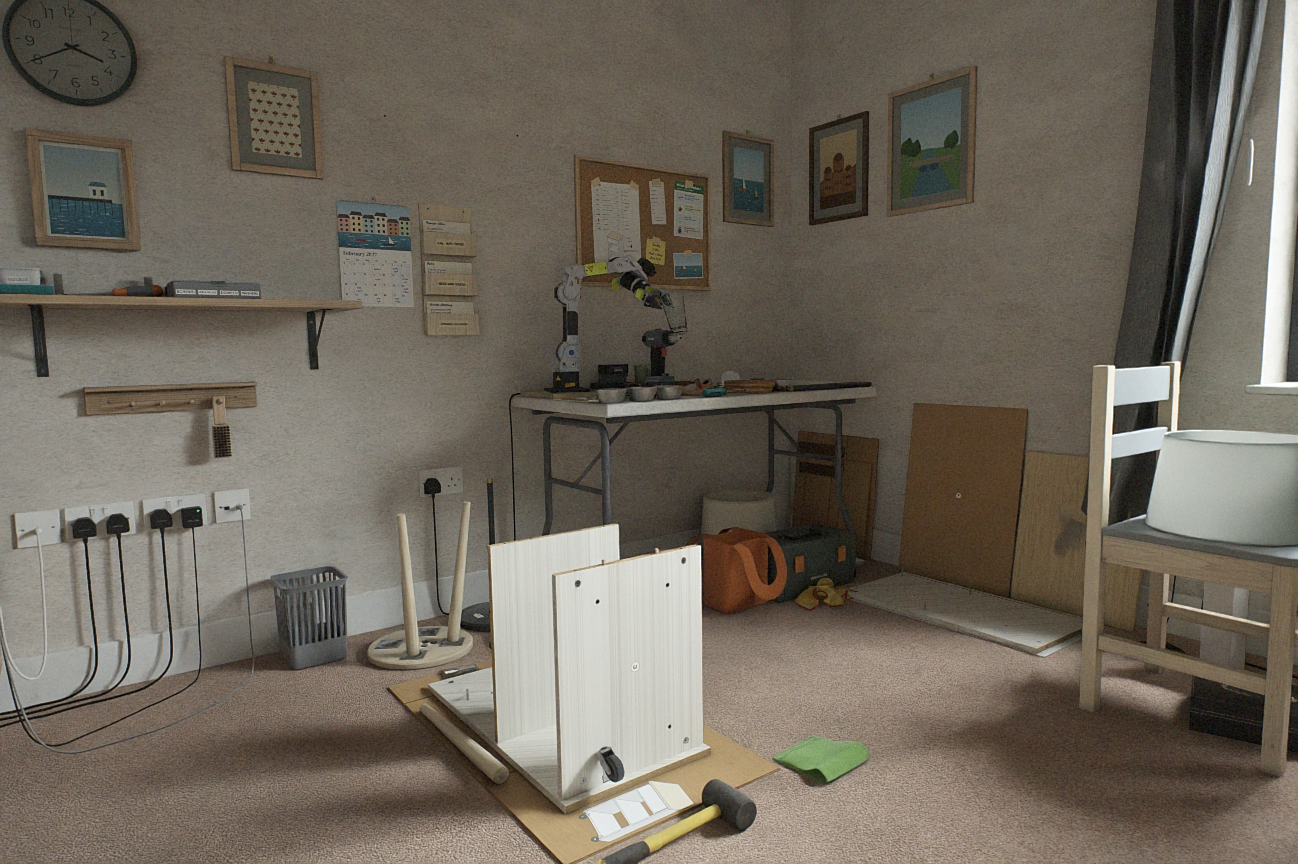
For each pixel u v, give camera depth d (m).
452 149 2.578
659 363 2.620
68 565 2.059
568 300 2.647
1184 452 1.753
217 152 2.187
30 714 1.975
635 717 1.611
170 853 1.415
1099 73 2.444
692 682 1.695
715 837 1.435
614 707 1.578
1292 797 1.530
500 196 2.688
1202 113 2.188
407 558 2.180
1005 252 2.729
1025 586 2.667
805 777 1.629
